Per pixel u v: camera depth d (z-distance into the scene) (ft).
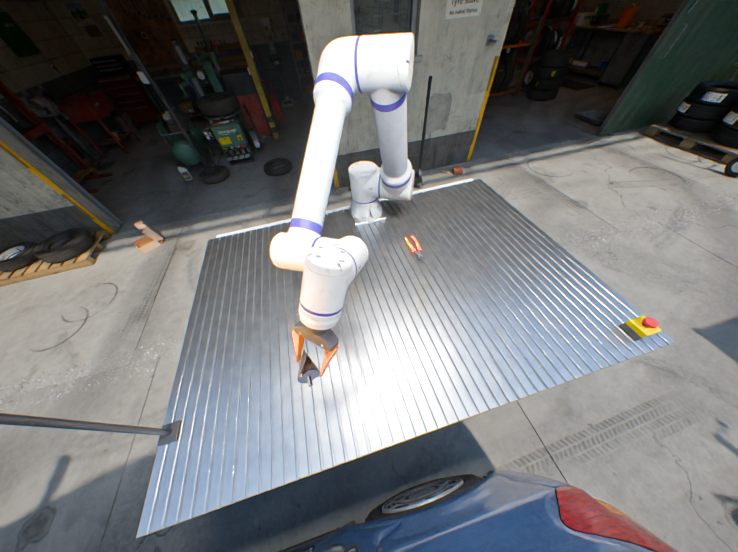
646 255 7.233
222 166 12.314
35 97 11.477
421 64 8.154
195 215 10.261
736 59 11.091
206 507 2.137
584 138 12.451
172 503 2.152
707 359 5.262
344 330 3.138
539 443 4.519
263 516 4.131
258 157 13.643
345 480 4.364
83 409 5.463
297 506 4.184
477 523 2.111
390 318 3.207
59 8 14.346
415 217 4.564
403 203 4.884
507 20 7.866
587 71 18.185
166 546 3.978
